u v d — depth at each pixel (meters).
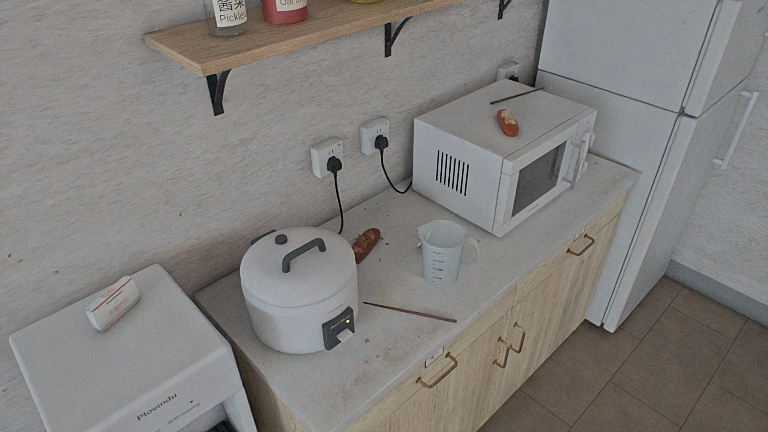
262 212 1.367
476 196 1.469
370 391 1.085
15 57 0.830
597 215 1.621
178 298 1.047
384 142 1.500
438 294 1.313
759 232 2.150
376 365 1.139
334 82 1.341
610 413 1.960
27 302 1.025
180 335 0.969
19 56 0.834
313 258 1.113
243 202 1.307
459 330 1.241
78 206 1.015
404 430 1.336
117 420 0.837
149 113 1.034
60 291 1.065
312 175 1.436
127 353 0.935
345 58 1.331
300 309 1.056
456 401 1.523
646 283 2.262
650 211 1.848
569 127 1.475
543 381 2.082
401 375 1.125
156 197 1.128
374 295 1.312
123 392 0.868
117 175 1.044
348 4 1.098
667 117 1.662
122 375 0.896
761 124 1.976
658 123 1.693
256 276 1.082
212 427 1.206
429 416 1.419
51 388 0.873
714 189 2.217
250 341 1.195
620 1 1.616
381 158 1.538
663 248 2.176
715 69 1.500
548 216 1.575
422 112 1.655
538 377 2.098
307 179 1.429
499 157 1.343
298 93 1.276
